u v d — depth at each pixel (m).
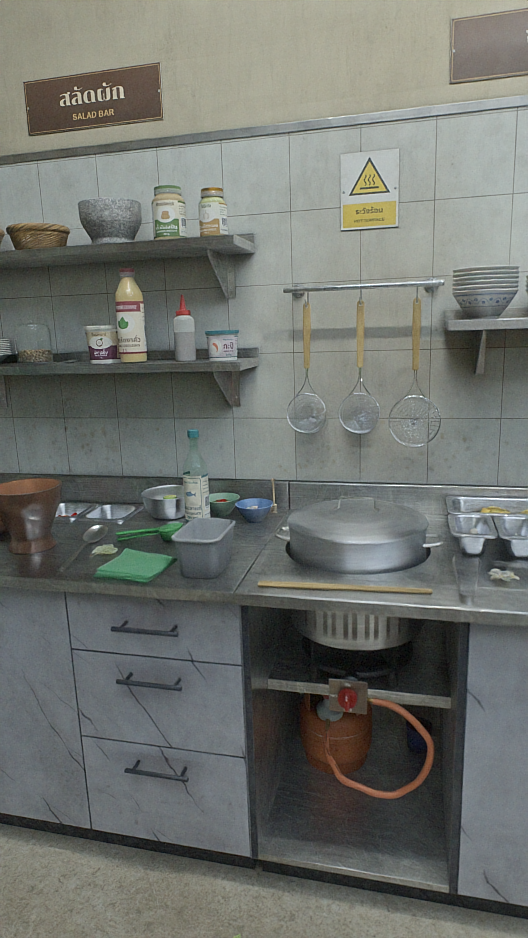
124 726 1.575
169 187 1.697
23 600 1.562
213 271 1.869
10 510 1.591
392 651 1.545
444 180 1.665
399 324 1.776
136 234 1.811
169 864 1.682
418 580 1.392
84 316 2.002
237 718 1.489
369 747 1.854
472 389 1.768
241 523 1.844
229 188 1.803
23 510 1.594
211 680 1.482
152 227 1.883
